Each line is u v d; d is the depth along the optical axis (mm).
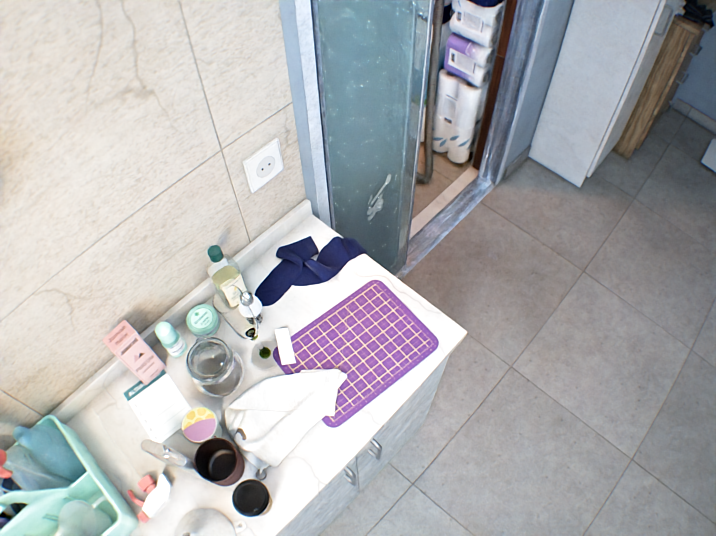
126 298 949
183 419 925
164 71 718
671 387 1861
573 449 1752
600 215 2345
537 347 1983
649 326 2015
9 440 882
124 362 930
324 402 985
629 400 1843
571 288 2128
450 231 2302
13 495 695
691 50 2100
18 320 758
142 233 886
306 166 1159
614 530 1577
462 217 2343
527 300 2101
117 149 737
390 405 1003
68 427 938
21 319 763
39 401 901
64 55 576
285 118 1002
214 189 969
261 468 925
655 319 2032
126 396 1014
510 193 2422
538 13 1671
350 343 1075
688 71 2589
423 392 1273
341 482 1176
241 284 1072
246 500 807
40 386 882
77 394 964
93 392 997
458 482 1709
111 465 933
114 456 944
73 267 799
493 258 2219
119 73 660
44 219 700
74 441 899
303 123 1056
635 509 1611
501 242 2265
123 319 976
